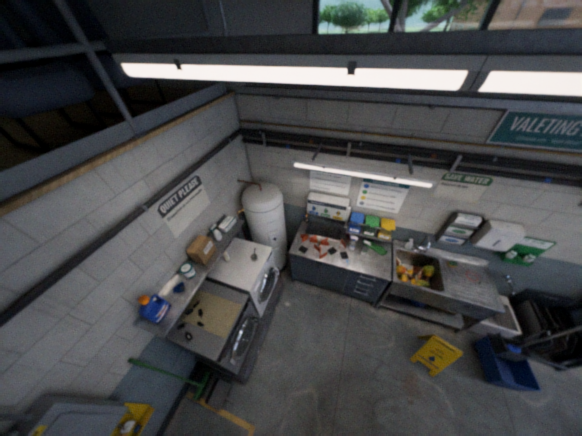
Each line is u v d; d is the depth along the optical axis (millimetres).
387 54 524
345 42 544
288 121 2101
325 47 565
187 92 2091
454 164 1790
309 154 2282
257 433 2145
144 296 1436
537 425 2118
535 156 1621
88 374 1314
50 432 1073
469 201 2043
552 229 1962
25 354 1009
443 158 1795
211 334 1837
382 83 563
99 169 1137
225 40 634
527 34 437
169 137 1504
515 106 1276
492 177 1826
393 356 2584
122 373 1548
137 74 802
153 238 1556
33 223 940
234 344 1961
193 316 1951
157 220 1556
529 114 1457
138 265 1485
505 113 1496
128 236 1371
